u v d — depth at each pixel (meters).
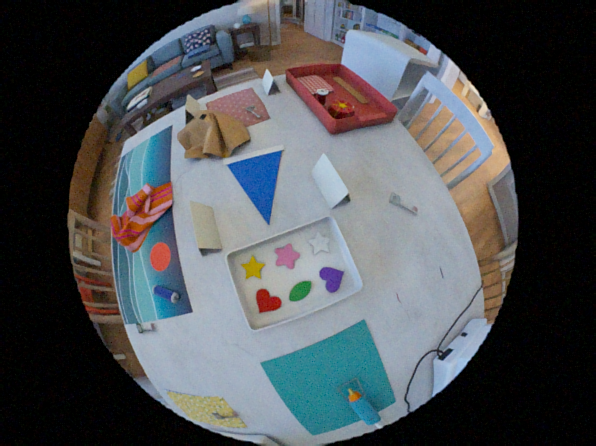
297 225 0.327
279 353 0.254
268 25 1.702
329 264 0.301
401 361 0.237
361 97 0.447
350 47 0.600
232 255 0.302
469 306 0.251
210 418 0.182
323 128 0.404
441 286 0.281
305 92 0.400
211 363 0.242
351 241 0.316
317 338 0.263
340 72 0.495
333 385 0.229
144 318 0.260
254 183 0.351
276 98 0.448
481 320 0.189
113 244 0.310
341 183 0.295
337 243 0.312
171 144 0.402
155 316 0.264
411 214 0.333
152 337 0.248
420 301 0.275
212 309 0.278
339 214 0.333
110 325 0.797
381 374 0.230
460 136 0.407
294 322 0.273
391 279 0.292
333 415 0.199
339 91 0.460
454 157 1.325
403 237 0.317
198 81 1.054
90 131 0.830
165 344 0.247
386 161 0.375
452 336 0.238
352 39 0.548
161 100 1.022
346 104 0.382
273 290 0.288
